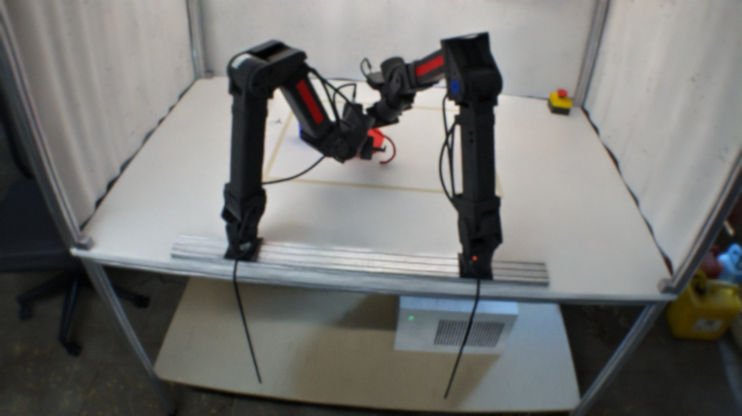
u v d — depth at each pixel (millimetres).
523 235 1094
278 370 1463
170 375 1405
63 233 938
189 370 1429
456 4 1498
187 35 1537
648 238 1107
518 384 1457
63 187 953
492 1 1474
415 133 1423
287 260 972
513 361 1527
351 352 1535
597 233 1112
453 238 1075
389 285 967
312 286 998
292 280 975
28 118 747
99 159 1110
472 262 935
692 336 1822
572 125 1541
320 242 1044
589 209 1185
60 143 912
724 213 798
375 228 1088
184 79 1584
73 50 920
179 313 1603
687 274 917
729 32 788
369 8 1520
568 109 1575
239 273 972
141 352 1279
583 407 1314
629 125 1310
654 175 1123
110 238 1009
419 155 1331
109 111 1130
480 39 831
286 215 1106
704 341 1837
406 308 1410
